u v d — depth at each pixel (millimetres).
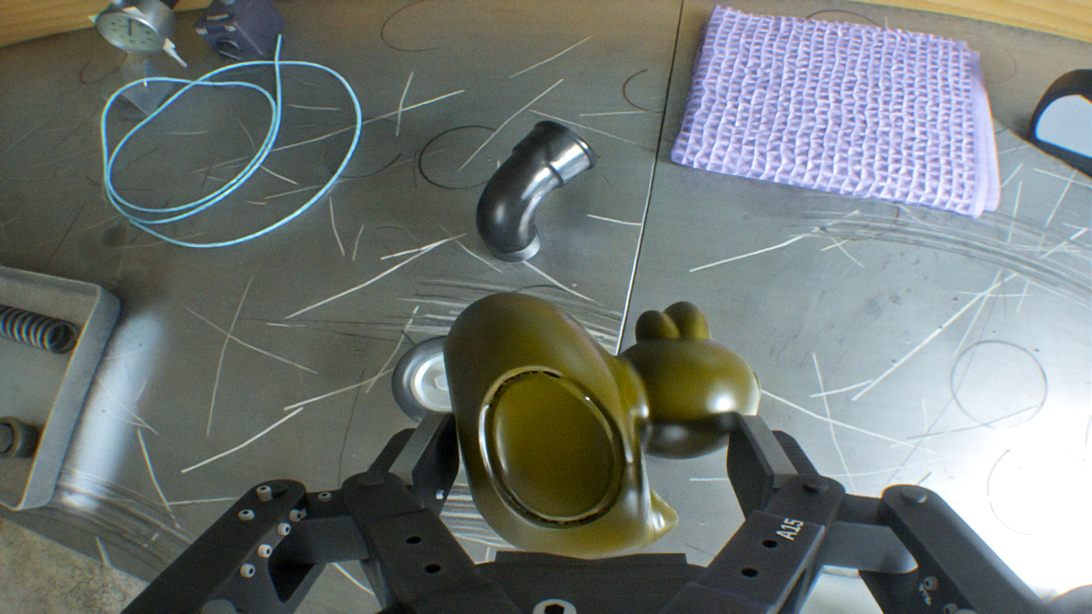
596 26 466
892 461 316
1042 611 70
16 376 424
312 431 373
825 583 274
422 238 413
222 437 381
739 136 381
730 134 382
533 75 454
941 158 356
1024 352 324
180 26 566
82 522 372
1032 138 366
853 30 406
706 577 84
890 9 436
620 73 443
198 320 417
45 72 592
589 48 458
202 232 447
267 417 381
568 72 451
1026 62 400
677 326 175
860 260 362
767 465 128
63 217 484
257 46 503
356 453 364
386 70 481
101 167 499
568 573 94
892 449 318
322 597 333
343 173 445
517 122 439
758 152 376
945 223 362
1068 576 271
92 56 581
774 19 422
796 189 386
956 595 80
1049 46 403
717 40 415
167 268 440
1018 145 374
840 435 326
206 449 379
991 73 400
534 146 332
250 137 477
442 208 420
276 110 484
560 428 142
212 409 389
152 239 454
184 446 382
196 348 409
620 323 370
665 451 165
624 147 417
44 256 471
